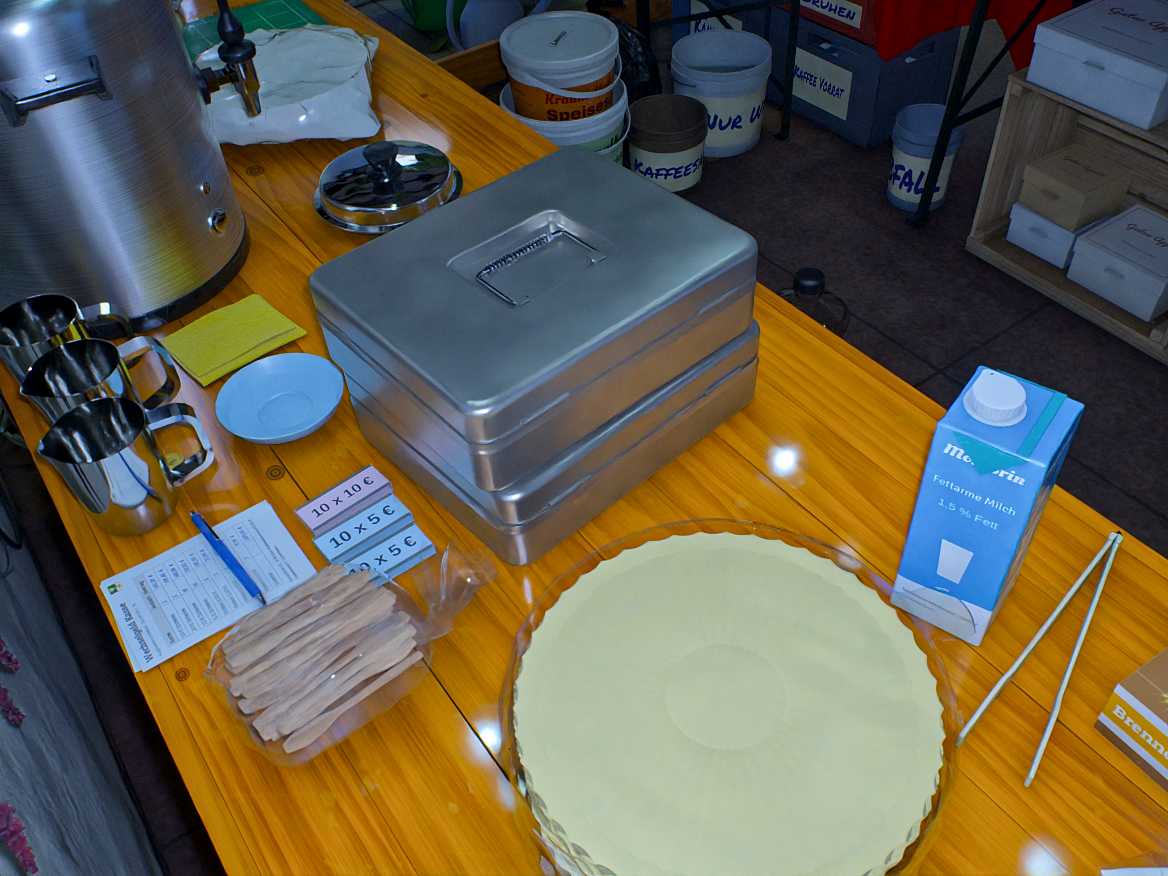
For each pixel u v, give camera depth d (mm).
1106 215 2215
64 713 1297
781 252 2442
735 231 845
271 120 1292
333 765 724
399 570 843
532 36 2336
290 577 841
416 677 771
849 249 2435
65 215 976
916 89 2717
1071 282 2214
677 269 812
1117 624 771
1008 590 775
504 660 778
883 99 2658
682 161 2544
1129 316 2125
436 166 1211
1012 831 666
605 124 2346
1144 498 1853
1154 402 2023
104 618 1790
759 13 2838
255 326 1073
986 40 3161
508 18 3122
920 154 2408
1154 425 1979
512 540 809
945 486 685
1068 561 814
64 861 913
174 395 973
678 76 2649
